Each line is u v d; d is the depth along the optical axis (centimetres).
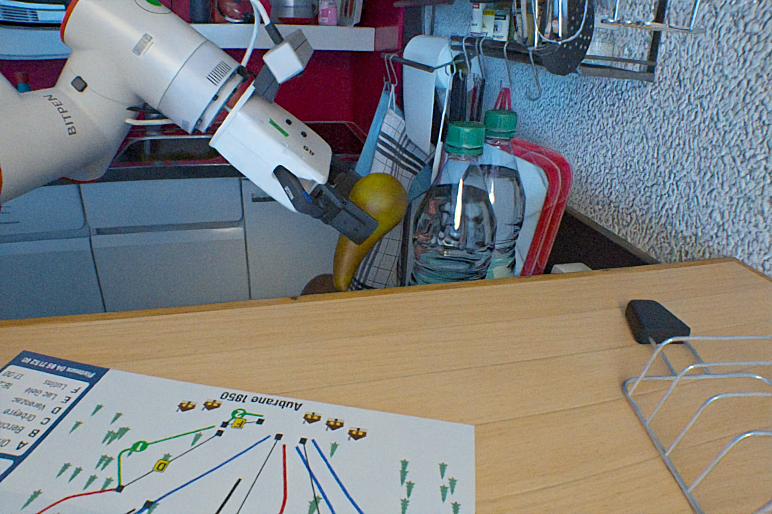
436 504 20.1
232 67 42.6
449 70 88.2
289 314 32.6
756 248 42.2
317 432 23.4
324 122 201.0
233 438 22.9
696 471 21.6
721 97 44.4
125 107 43.3
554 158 61.7
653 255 55.6
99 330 30.1
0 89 35.3
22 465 20.4
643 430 24.2
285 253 158.6
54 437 22.0
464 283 37.5
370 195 48.4
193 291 156.7
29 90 128.8
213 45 42.7
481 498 20.5
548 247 65.7
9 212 132.2
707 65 45.5
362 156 117.0
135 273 149.6
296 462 21.8
